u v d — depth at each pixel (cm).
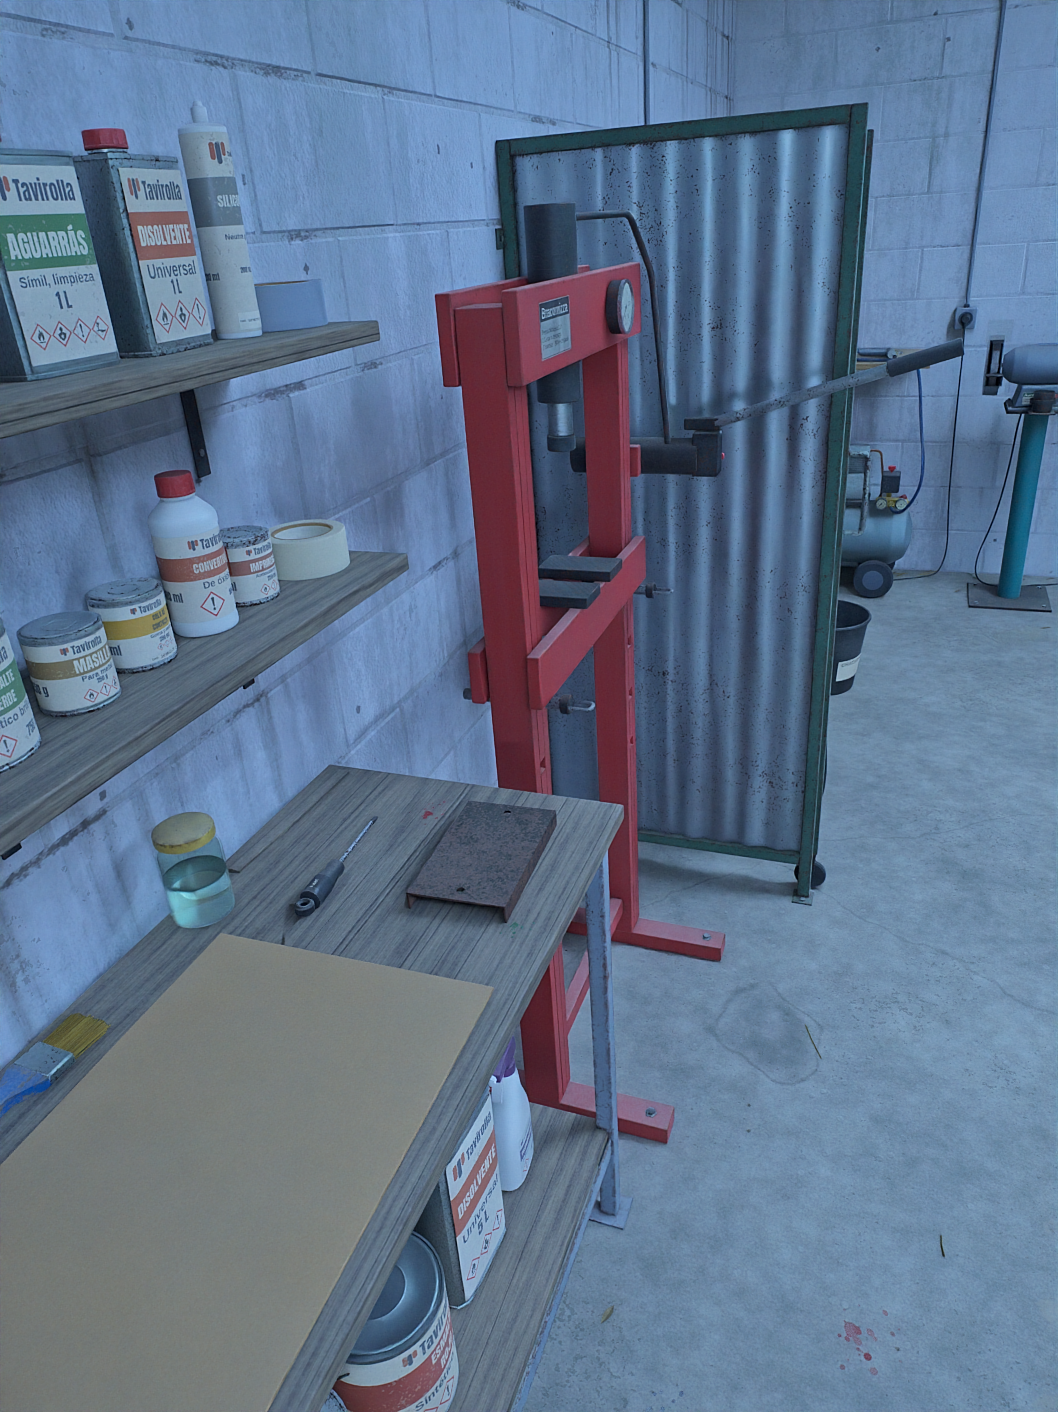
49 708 94.3
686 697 240.5
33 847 107.8
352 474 161.5
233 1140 92.3
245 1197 86.7
